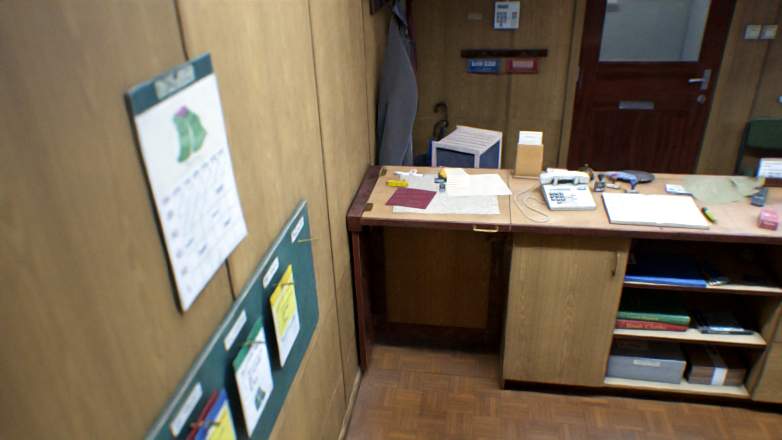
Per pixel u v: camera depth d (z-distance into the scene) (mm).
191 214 1095
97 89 821
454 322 2910
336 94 2174
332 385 2319
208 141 1152
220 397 1151
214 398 1160
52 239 747
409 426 2589
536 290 2450
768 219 2169
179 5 1023
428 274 2798
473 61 3997
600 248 2308
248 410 1323
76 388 806
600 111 4055
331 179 2157
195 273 1116
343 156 2331
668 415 2592
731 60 3750
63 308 773
